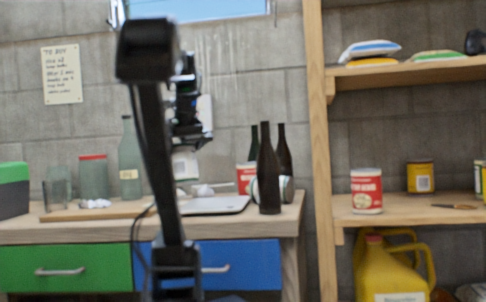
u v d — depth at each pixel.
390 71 1.054
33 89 1.682
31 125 1.686
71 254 1.116
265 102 1.544
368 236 1.187
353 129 1.503
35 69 1.675
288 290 1.052
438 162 1.463
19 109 1.692
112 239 1.095
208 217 1.110
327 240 1.088
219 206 1.157
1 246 1.147
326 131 1.079
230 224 1.048
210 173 1.581
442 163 1.462
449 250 1.467
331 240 1.086
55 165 1.676
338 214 1.149
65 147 1.667
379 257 1.172
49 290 1.129
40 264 1.130
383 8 1.473
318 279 1.536
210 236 1.057
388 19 1.472
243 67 1.552
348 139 1.507
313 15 1.075
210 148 1.581
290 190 1.259
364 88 1.462
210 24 1.566
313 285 1.539
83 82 1.646
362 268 1.189
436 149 1.463
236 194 1.509
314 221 1.532
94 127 1.647
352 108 1.499
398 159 1.483
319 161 1.084
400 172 1.485
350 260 1.517
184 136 1.146
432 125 1.462
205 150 1.584
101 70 1.634
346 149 1.507
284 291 1.054
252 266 1.045
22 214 1.338
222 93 1.567
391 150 1.485
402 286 1.141
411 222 1.057
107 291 1.105
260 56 1.541
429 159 1.342
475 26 1.434
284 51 1.528
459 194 1.343
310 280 1.540
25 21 1.675
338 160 1.513
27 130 1.689
